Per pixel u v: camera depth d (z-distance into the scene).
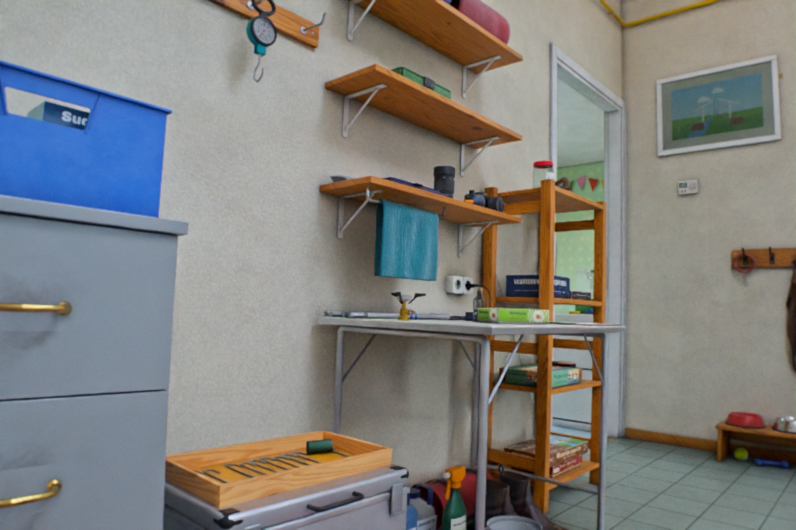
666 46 3.385
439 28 1.944
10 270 0.745
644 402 3.311
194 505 1.011
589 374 3.558
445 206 1.844
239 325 1.468
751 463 2.774
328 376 1.688
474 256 2.269
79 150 0.857
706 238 3.154
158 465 0.892
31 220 0.766
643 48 3.482
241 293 1.475
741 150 3.062
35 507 0.756
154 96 1.310
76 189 0.853
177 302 1.343
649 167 3.406
